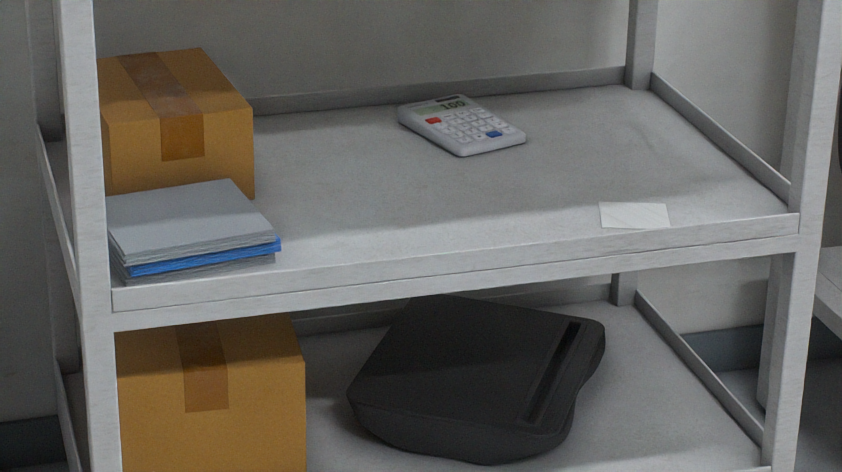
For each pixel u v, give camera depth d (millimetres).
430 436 2080
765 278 2678
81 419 2166
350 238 1895
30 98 2240
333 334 2377
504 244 1887
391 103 2271
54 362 2266
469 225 1930
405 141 2154
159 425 1947
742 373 2709
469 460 2079
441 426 2074
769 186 2034
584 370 2187
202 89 1990
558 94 2314
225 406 1955
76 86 1626
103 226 1689
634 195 2013
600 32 2431
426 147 2137
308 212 1955
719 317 2683
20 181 2281
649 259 1881
